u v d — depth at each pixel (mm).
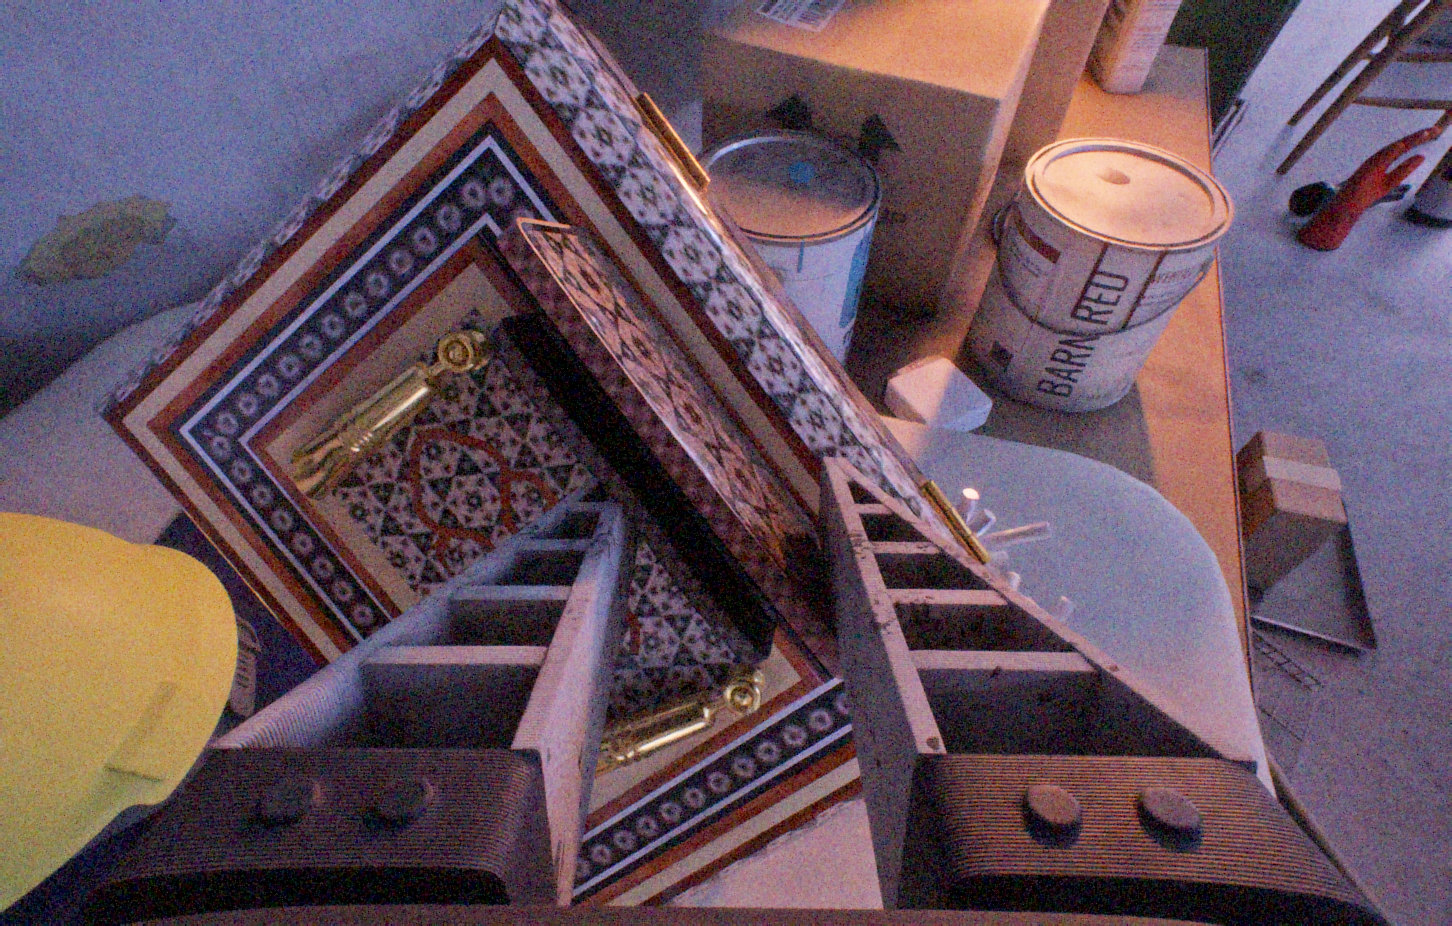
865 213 661
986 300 782
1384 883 1225
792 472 154
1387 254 2187
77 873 444
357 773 69
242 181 890
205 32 800
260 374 167
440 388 151
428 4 971
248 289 163
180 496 177
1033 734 87
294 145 918
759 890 447
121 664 409
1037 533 530
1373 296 2077
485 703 86
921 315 866
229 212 894
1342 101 2287
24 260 771
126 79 770
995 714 86
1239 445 1748
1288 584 1525
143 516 586
